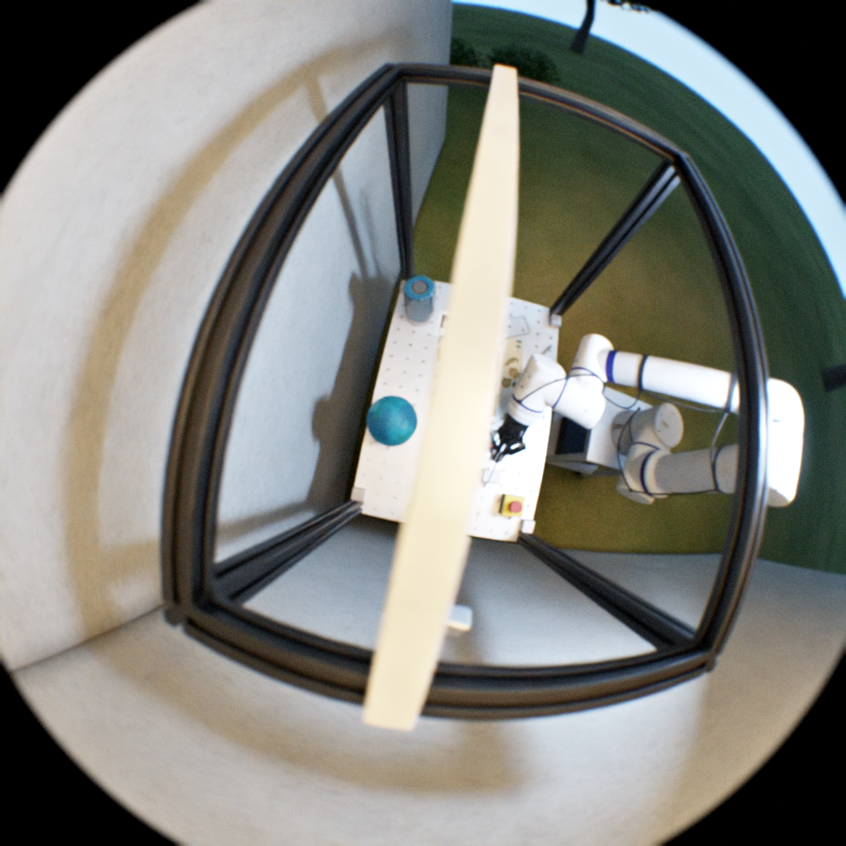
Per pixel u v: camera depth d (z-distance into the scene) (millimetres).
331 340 1103
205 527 207
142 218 212
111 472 273
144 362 314
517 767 210
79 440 210
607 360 702
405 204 658
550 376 725
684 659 166
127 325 262
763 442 186
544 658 522
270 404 758
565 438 1559
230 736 179
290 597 622
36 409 133
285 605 577
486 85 276
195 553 188
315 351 981
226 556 617
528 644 590
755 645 307
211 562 211
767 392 192
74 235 118
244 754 160
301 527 519
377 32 354
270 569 357
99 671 133
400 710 153
